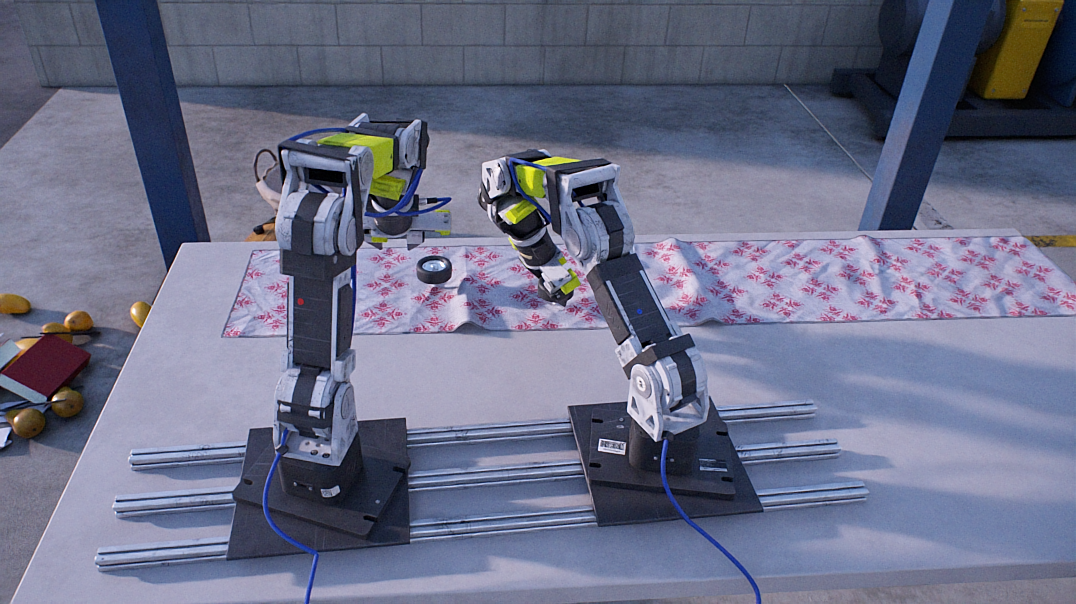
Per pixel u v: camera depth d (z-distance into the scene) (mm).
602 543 979
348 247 868
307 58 4040
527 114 3901
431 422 1136
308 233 841
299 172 884
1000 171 3535
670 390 951
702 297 1368
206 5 3858
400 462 1028
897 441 1130
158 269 2766
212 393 1172
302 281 893
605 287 1009
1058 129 3769
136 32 2154
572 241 1032
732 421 1143
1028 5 3589
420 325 1312
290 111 3858
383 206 1103
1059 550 987
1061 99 3834
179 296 1360
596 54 4137
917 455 1109
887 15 3745
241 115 3807
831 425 1152
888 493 1053
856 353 1284
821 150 3660
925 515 1026
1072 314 1382
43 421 2117
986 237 1582
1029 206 3285
